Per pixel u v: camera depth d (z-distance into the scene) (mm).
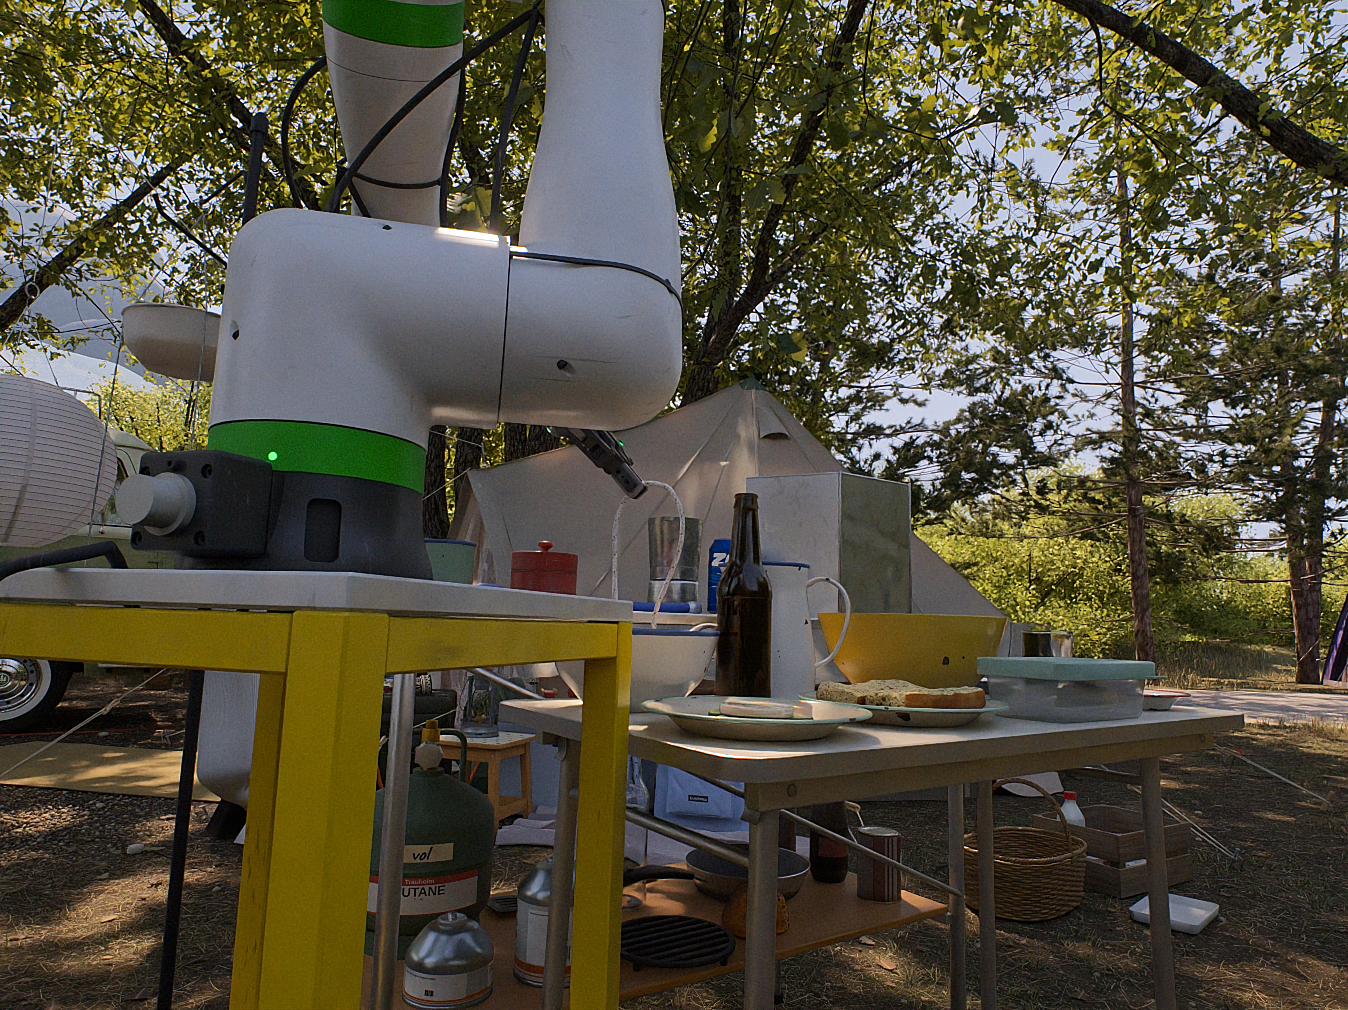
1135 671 861
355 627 335
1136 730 830
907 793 3760
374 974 843
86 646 372
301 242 506
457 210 1802
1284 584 23543
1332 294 7200
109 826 2861
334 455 493
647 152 612
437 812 1121
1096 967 1918
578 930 593
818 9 7399
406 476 531
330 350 498
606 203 575
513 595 462
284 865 323
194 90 4767
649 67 657
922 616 955
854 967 1887
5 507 1601
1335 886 2593
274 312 495
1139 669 866
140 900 2162
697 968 1092
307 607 338
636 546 4563
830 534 1339
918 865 2714
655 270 578
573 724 728
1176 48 6048
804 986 1778
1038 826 2668
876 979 1813
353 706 333
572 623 541
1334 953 2028
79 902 2126
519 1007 965
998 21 4606
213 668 349
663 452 5271
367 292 507
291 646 337
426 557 547
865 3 4760
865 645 990
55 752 4230
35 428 1620
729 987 1763
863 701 779
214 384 514
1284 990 1808
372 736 344
